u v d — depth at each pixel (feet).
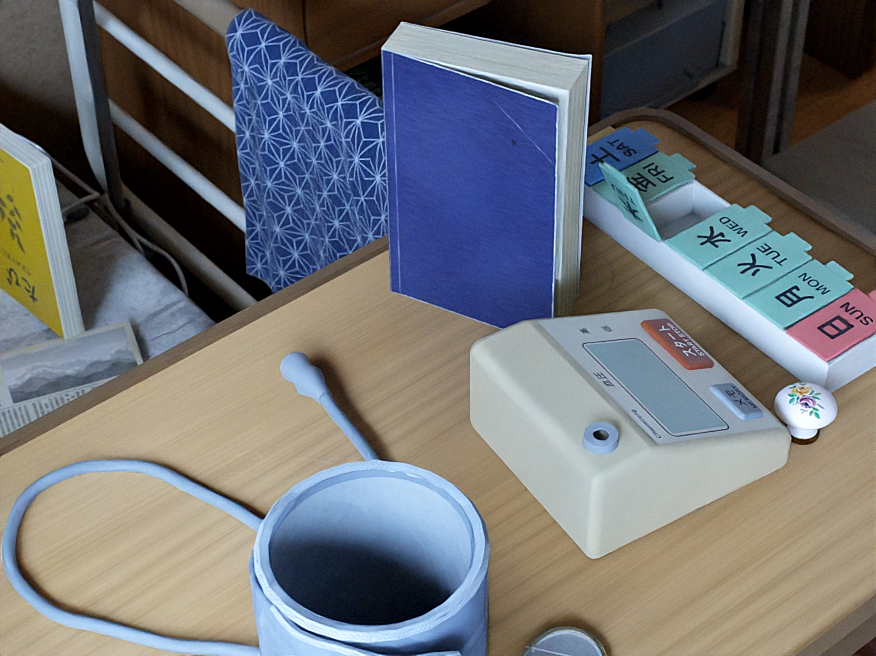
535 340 3.433
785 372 3.686
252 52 5.175
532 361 3.393
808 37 8.757
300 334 3.782
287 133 5.233
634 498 3.270
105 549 3.376
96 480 3.499
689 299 3.844
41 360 5.439
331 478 2.891
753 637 3.216
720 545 3.366
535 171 3.473
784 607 3.263
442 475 3.497
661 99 8.053
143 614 3.268
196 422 3.605
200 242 7.104
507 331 3.451
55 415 3.600
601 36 6.849
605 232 3.997
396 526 2.981
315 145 5.146
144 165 7.195
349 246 5.290
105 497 3.468
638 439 3.248
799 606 3.264
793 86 6.861
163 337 5.563
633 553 3.355
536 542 3.376
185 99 6.650
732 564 3.334
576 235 3.691
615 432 3.237
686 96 8.575
